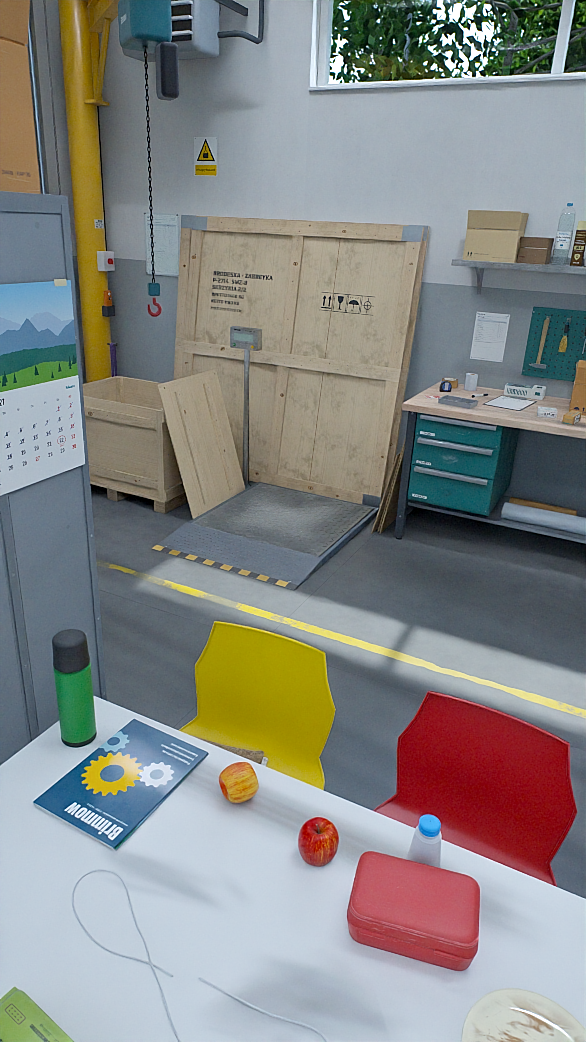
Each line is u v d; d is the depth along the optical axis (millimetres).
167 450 4497
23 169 1581
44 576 1879
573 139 3896
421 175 4324
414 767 1722
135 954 1099
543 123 3935
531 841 1598
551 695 2985
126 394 5271
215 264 5091
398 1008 1040
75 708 1474
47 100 5066
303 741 1876
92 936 1123
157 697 2858
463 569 4064
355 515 4635
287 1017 1021
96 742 1537
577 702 2948
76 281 5700
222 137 4833
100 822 1322
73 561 1969
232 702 1959
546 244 3939
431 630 3428
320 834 1253
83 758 1490
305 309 4843
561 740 1514
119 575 3814
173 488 4625
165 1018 1013
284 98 4549
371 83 4373
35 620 1886
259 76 4575
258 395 5137
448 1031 1013
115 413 4540
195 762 1479
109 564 3928
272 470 5179
